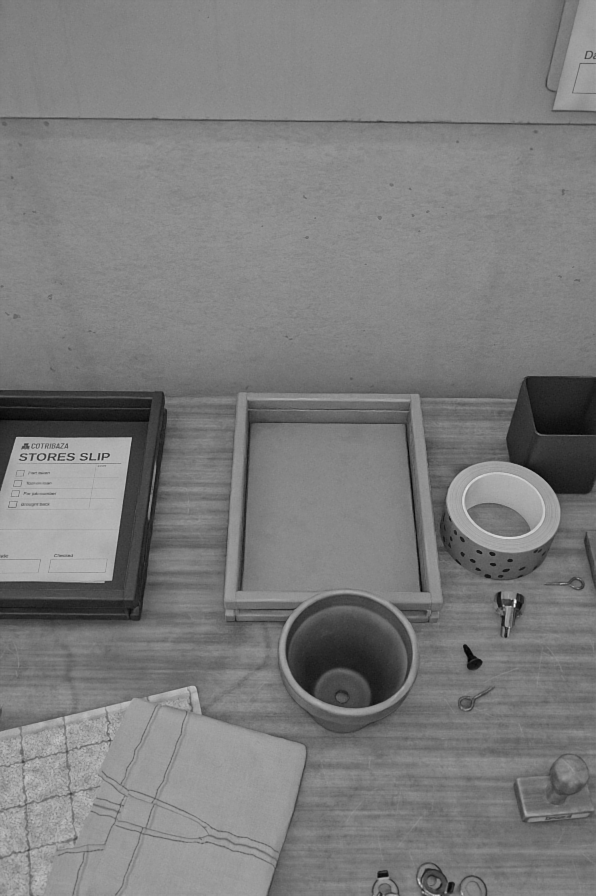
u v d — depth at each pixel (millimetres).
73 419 988
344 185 849
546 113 770
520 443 926
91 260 919
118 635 836
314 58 733
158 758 750
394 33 717
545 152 821
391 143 814
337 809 738
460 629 844
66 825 723
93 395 963
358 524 903
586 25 682
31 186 851
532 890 700
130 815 719
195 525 916
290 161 829
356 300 960
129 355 1026
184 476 957
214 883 688
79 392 965
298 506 916
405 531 898
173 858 699
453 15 706
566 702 799
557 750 771
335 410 976
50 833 719
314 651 783
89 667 815
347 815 735
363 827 729
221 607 856
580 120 775
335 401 965
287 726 782
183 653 825
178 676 811
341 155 824
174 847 704
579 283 941
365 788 749
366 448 966
